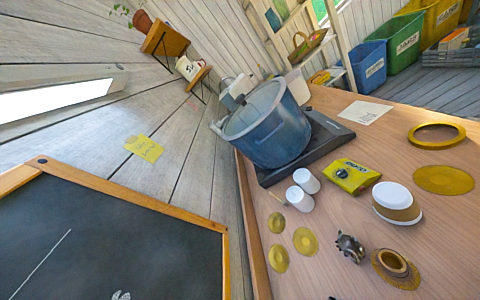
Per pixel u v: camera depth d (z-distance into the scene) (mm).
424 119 315
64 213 167
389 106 387
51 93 199
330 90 607
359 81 1342
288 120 374
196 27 1188
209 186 434
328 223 332
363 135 393
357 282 248
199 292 226
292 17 986
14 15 278
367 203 302
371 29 1308
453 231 209
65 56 316
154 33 633
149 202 250
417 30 1087
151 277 192
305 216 378
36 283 126
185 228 277
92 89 271
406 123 336
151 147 349
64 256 148
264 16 968
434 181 251
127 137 313
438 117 299
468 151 243
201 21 1167
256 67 1423
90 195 196
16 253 128
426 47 1198
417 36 1114
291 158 440
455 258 196
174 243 244
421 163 278
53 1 399
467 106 850
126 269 178
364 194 315
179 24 1165
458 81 952
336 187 365
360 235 281
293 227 384
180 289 209
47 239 146
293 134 398
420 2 1189
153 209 250
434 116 305
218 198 431
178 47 1029
